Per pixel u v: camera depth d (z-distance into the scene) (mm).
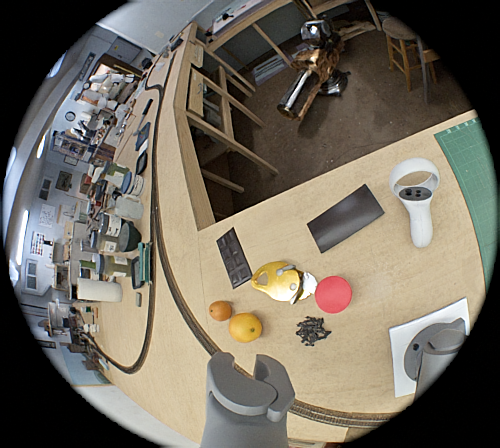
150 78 1631
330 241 364
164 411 546
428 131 280
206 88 1802
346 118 1496
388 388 225
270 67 2091
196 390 476
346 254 348
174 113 932
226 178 1950
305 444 244
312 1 1172
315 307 357
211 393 149
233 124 2319
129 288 829
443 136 257
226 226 534
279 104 1391
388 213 315
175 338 571
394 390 216
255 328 372
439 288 231
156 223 748
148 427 480
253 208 495
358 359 280
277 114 1949
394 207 310
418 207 238
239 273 474
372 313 293
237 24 1411
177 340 564
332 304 299
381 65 1333
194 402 469
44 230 3685
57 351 1293
